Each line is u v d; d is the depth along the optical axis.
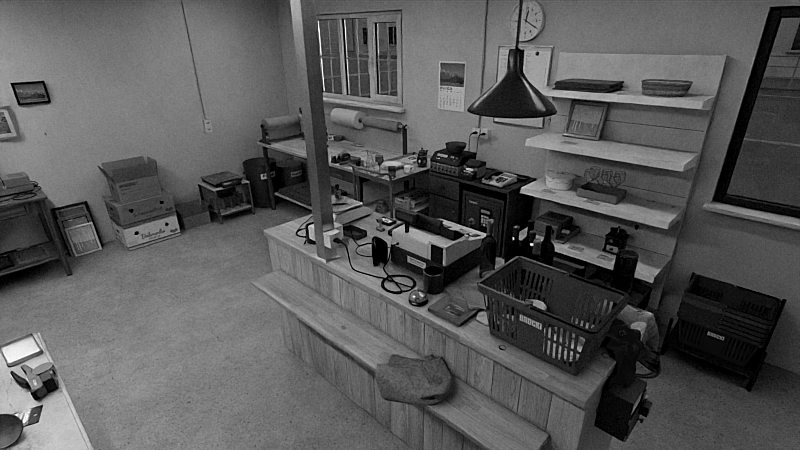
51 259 3.962
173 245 4.637
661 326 3.244
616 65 2.890
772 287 2.728
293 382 2.785
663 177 2.903
